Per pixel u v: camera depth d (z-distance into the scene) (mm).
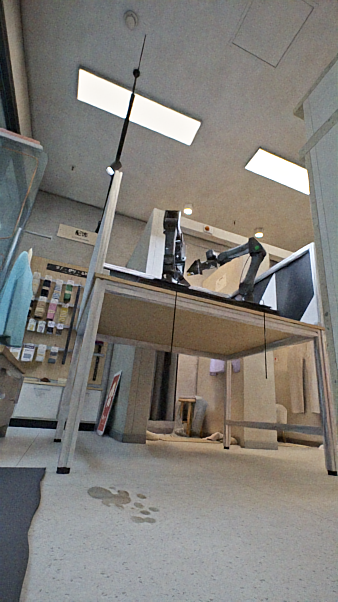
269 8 2112
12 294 1907
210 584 407
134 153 3380
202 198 3986
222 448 2379
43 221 3935
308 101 787
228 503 813
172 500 798
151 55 2444
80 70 2557
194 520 656
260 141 3114
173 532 579
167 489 913
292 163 3294
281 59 2399
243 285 1707
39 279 3509
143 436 2255
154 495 833
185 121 2925
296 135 3019
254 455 2057
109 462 1310
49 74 2645
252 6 2109
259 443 2602
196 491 917
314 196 686
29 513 584
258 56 2394
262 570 458
